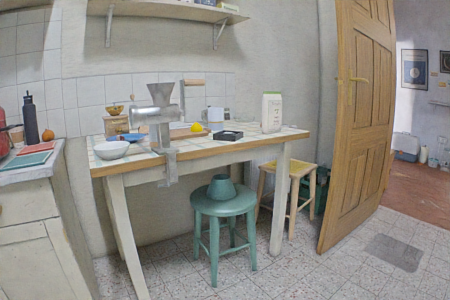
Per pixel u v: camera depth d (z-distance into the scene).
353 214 1.370
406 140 2.937
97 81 1.037
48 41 0.836
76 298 0.683
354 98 1.062
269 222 1.672
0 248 0.497
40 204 0.566
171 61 1.236
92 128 1.079
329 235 1.234
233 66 1.470
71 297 0.671
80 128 1.042
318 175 2.029
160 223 1.434
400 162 2.942
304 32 1.780
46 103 0.911
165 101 0.672
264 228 1.598
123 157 0.673
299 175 1.351
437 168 2.577
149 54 1.156
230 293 1.027
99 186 1.167
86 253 1.022
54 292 0.628
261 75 1.618
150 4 0.915
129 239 0.759
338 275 1.069
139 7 0.933
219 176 1.161
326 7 1.746
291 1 1.623
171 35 1.194
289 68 1.763
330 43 1.832
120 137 0.847
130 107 0.636
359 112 1.112
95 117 1.075
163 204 1.417
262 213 1.807
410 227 1.366
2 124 0.577
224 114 1.425
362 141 1.195
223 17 1.193
